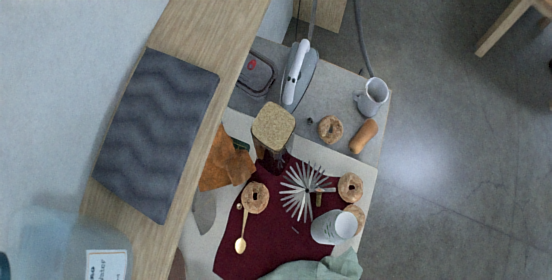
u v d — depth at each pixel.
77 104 0.404
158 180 0.458
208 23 0.562
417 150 1.918
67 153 0.405
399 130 1.952
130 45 0.507
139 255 0.449
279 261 0.886
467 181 1.865
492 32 1.841
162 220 0.455
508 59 2.163
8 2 0.207
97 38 0.404
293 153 0.973
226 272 0.875
